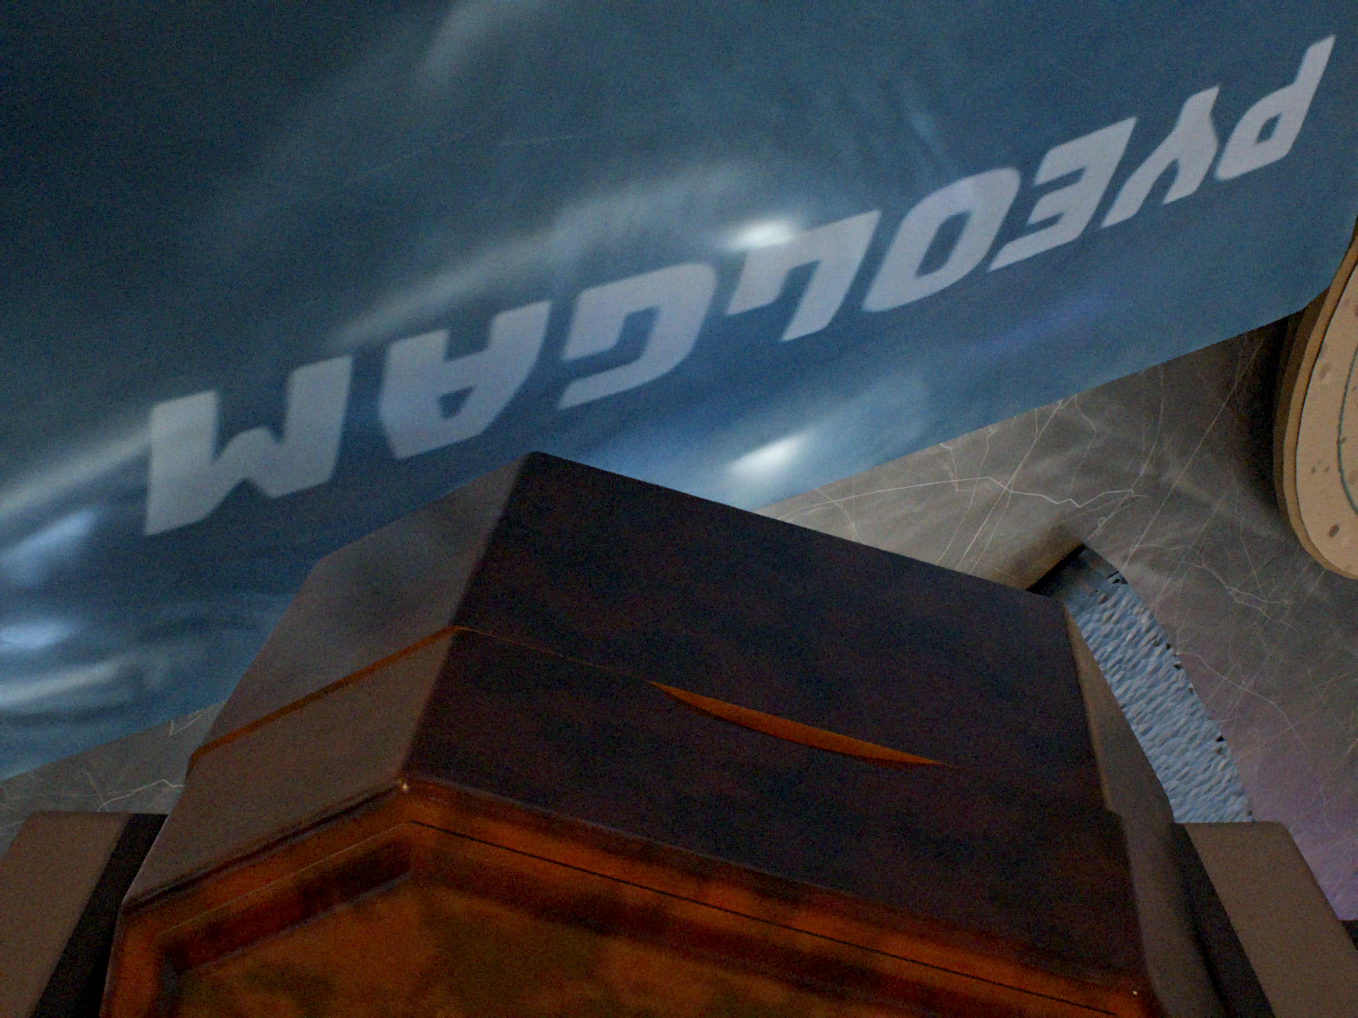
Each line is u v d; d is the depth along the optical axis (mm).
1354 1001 84
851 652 89
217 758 83
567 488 98
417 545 96
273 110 99
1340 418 222
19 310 102
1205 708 251
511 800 71
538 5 102
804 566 97
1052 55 127
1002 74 125
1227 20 138
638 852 71
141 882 75
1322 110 159
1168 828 98
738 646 87
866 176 126
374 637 86
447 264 113
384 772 72
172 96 96
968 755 83
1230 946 88
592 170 113
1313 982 85
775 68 114
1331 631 269
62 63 93
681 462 149
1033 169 136
